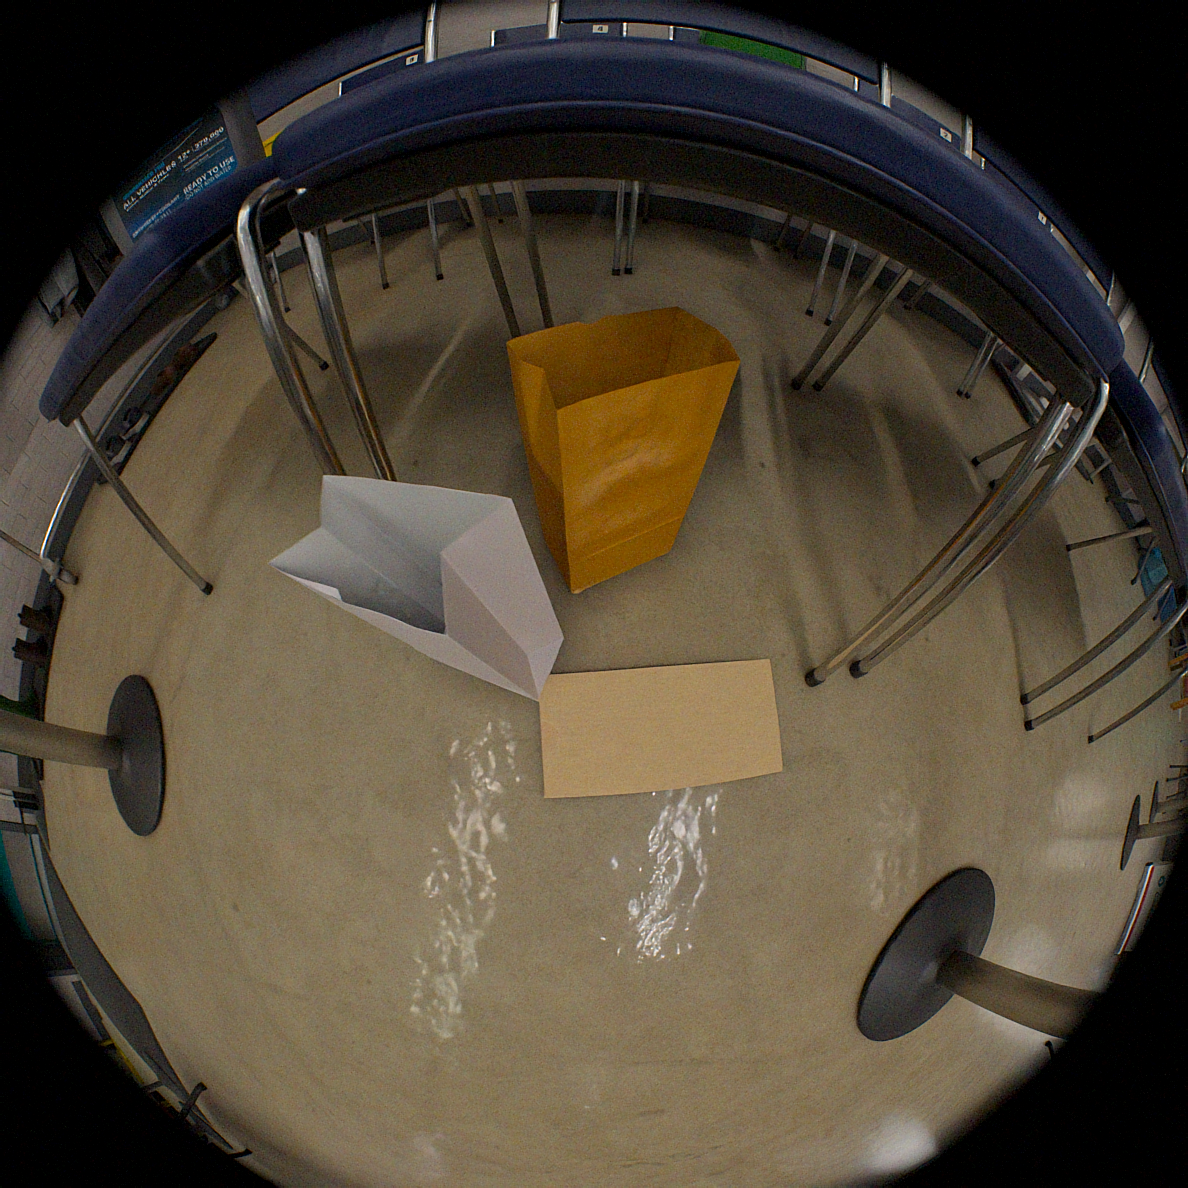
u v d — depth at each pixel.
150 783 0.350
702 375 0.198
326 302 0.145
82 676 0.423
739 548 0.457
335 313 0.154
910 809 0.355
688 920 0.338
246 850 0.352
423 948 0.329
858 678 0.407
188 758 0.386
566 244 0.743
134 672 0.425
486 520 0.182
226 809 0.367
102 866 0.286
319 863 0.355
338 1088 0.220
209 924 0.304
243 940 0.305
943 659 0.408
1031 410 0.571
